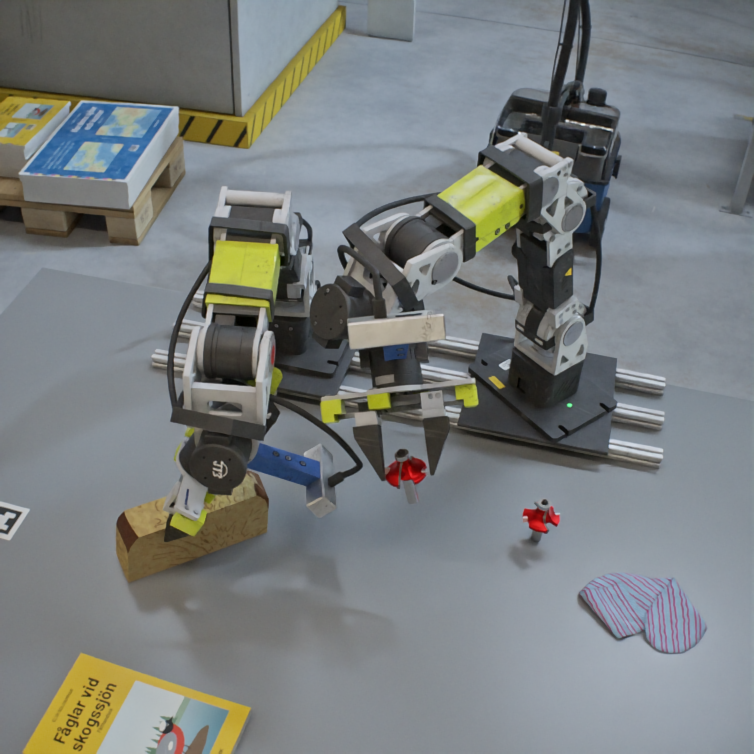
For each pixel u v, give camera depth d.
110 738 0.931
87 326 1.444
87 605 1.066
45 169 2.790
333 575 1.116
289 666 1.021
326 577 1.114
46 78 3.442
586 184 2.831
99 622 1.050
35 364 1.373
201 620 1.060
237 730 0.947
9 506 1.169
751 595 1.113
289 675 1.013
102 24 3.242
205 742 0.935
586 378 1.348
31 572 1.095
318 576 1.114
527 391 1.303
